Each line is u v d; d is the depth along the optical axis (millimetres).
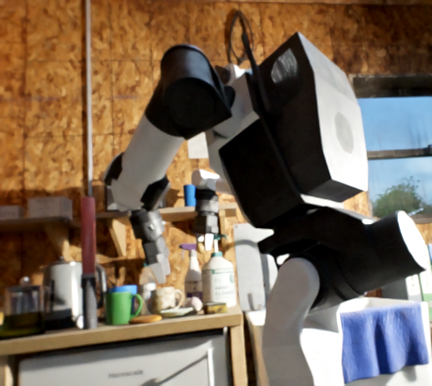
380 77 2098
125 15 1926
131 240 1721
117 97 1838
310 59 654
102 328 1004
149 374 979
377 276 602
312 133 632
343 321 1051
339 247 621
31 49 1817
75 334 939
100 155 1772
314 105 634
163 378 982
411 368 1085
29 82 1785
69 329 1105
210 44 1970
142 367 980
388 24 2170
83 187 1732
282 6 2082
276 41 2034
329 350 705
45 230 1502
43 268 1225
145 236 1024
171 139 678
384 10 2184
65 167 1737
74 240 1683
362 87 2190
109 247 1700
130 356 980
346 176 677
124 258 1701
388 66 2116
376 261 591
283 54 685
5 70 1779
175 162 1822
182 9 1983
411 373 1083
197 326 987
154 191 752
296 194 654
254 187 692
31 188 1696
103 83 1840
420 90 2279
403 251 567
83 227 1064
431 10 2238
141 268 1704
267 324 681
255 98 674
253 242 1802
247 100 679
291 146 657
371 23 2153
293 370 665
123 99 1841
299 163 644
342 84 764
